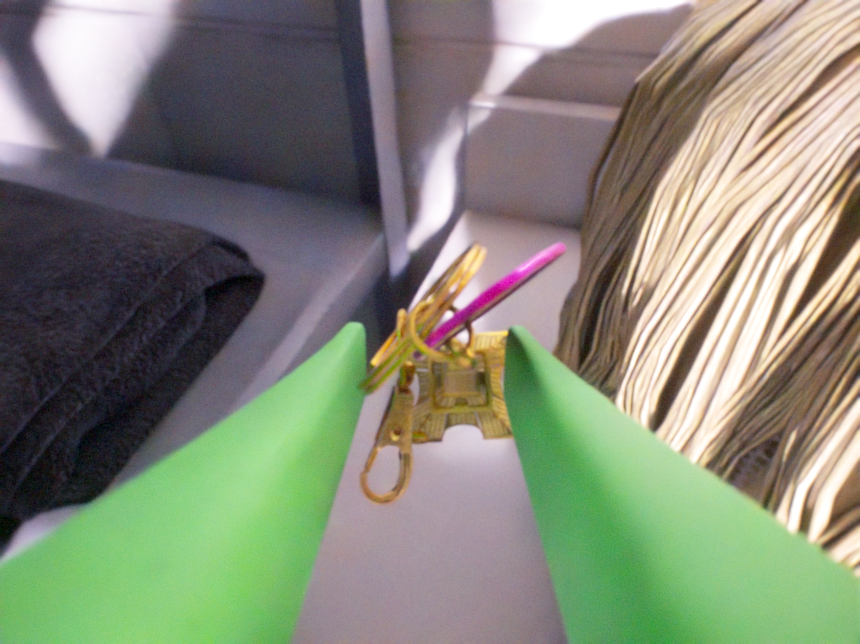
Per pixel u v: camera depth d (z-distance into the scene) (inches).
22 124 22.62
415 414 4.62
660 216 5.49
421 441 4.45
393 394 4.33
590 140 14.27
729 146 4.89
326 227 17.39
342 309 15.62
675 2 12.43
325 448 2.75
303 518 2.30
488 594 9.29
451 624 9.00
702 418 5.69
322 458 2.68
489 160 15.61
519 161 15.32
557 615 9.02
